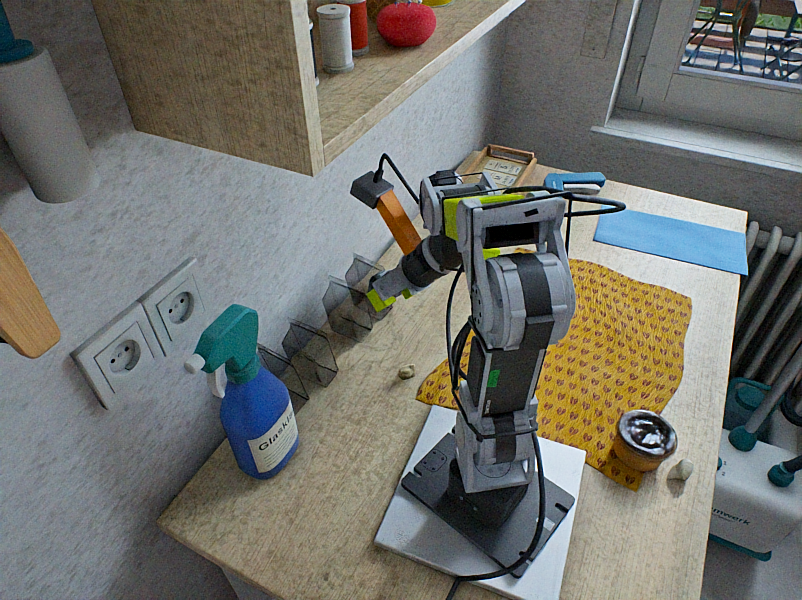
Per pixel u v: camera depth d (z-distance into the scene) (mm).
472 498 653
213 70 430
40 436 532
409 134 1064
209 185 632
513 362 528
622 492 719
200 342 581
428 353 902
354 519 702
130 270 568
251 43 397
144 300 586
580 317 952
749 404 1374
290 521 702
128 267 565
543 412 813
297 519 704
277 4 368
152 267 594
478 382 545
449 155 1295
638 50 1392
